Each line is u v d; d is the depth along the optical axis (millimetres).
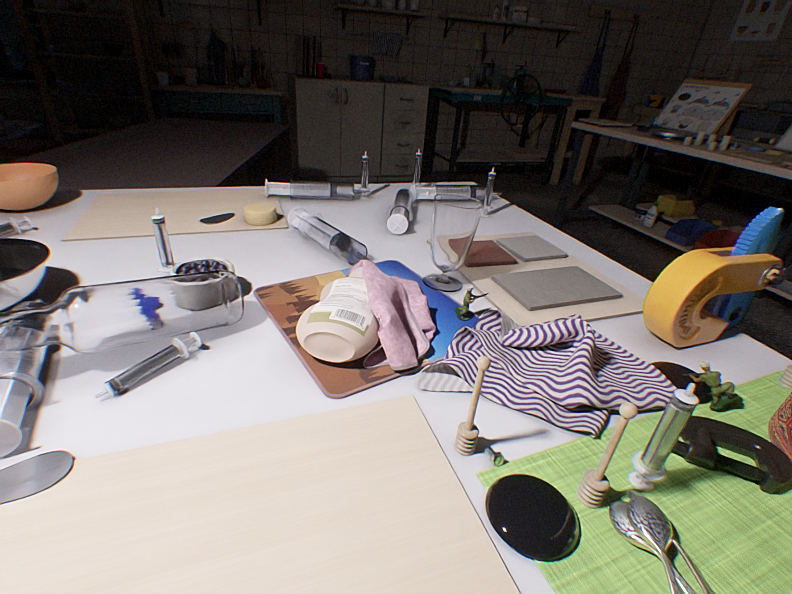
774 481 381
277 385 474
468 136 4771
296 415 437
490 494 360
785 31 4299
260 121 4042
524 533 329
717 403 483
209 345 529
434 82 4371
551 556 320
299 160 3888
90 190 1026
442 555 319
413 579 303
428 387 483
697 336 587
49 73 3425
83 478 355
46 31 3219
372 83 3767
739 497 383
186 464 374
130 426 411
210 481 361
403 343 503
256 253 774
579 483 385
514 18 4159
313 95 3665
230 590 290
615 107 5052
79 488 347
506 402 469
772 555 338
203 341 536
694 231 2800
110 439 396
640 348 586
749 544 345
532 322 615
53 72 3534
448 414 453
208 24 3552
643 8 4692
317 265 747
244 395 458
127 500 341
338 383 478
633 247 3141
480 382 370
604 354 547
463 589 300
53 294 609
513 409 465
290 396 461
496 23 4160
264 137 1914
